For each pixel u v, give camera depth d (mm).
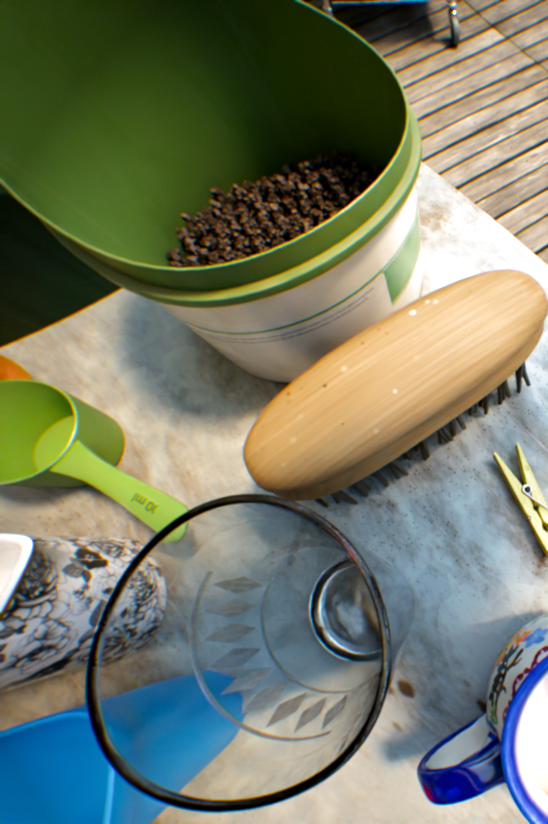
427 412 207
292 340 220
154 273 152
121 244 199
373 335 206
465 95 1498
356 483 240
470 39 1579
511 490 276
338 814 223
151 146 214
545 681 249
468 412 281
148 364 270
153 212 223
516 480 271
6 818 158
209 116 225
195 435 263
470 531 272
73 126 187
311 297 194
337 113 237
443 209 326
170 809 214
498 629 260
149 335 274
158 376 269
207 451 262
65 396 220
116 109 199
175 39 199
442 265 313
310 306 200
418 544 266
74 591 181
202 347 277
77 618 182
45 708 218
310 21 196
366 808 226
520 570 270
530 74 1566
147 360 270
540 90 1549
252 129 240
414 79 1487
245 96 225
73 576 183
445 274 311
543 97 1539
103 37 188
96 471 213
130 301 279
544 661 163
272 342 216
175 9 193
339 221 166
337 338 239
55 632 175
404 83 1476
